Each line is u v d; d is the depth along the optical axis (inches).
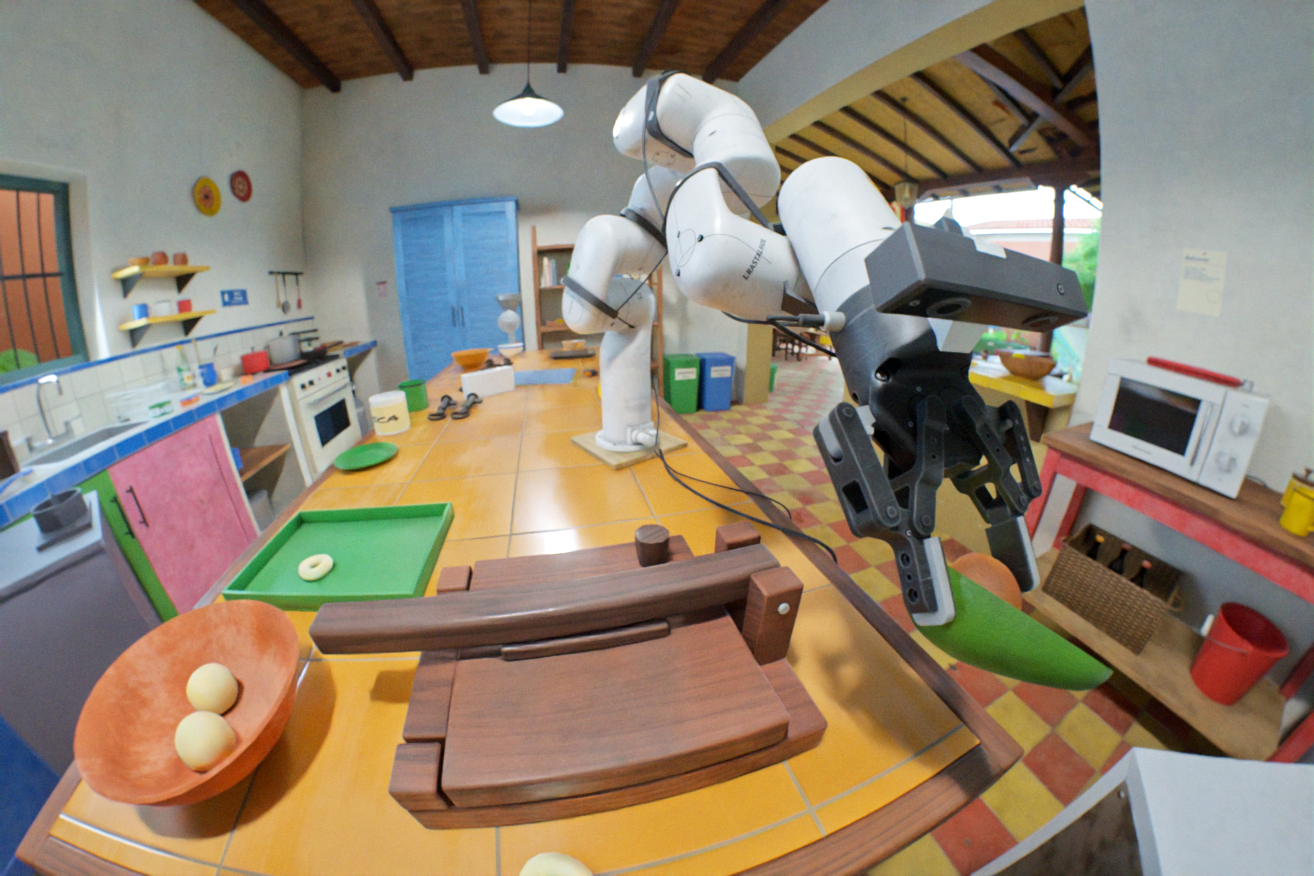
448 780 6.35
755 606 10.41
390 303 126.03
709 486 25.17
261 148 77.72
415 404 41.44
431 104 107.11
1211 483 19.77
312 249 111.62
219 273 69.94
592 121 123.18
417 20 75.36
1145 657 24.82
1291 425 15.25
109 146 30.60
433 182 116.86
